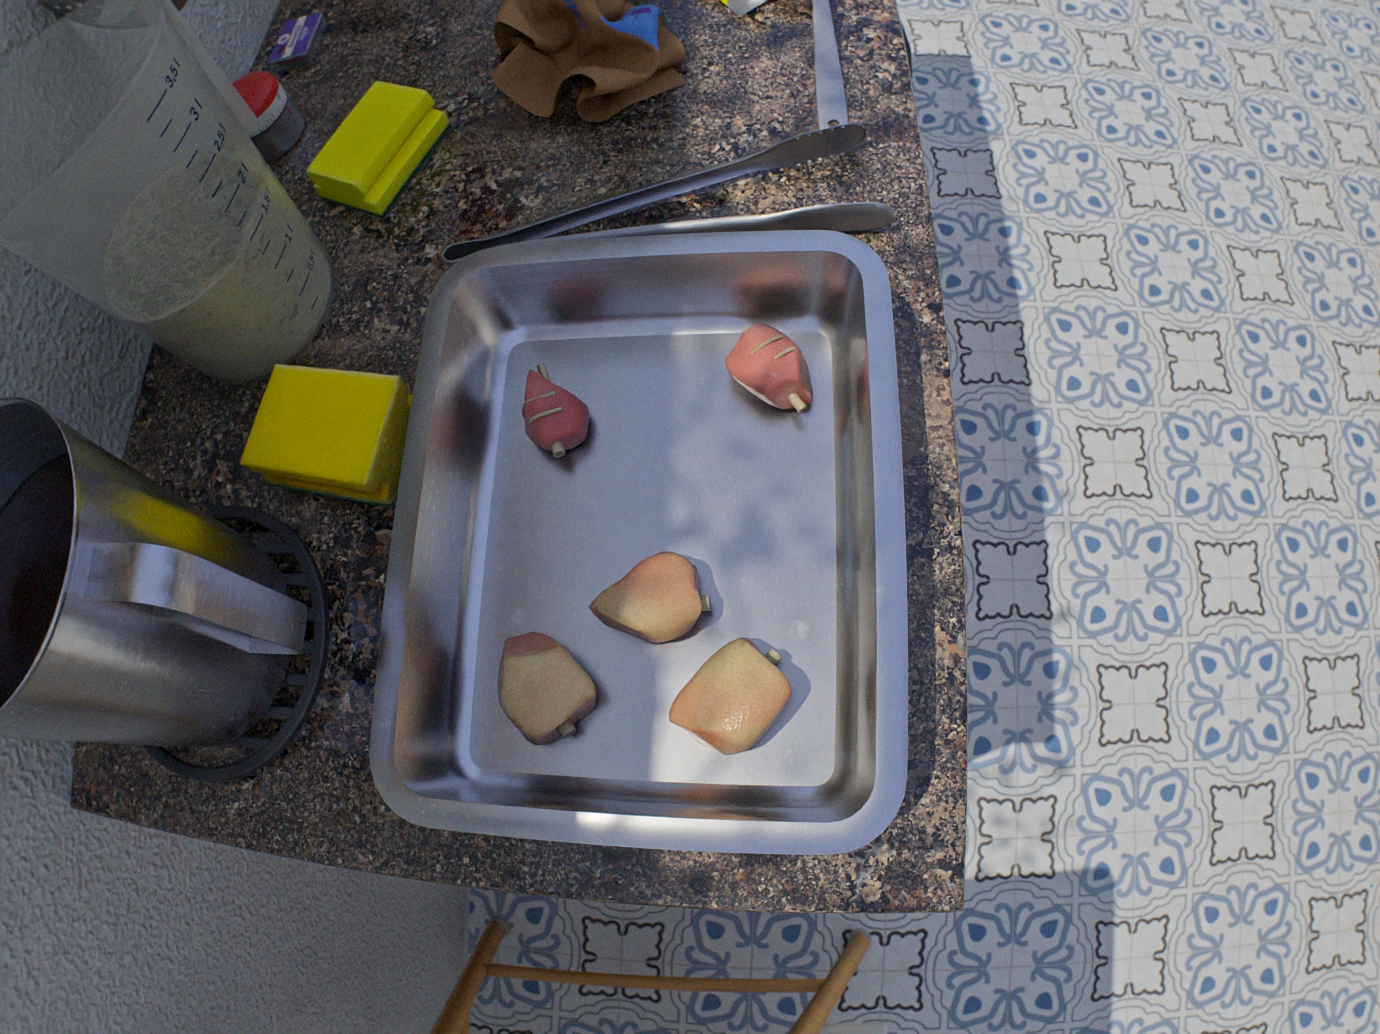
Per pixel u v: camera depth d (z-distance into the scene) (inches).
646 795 17.30
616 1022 46.29
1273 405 49.97
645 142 22.33
